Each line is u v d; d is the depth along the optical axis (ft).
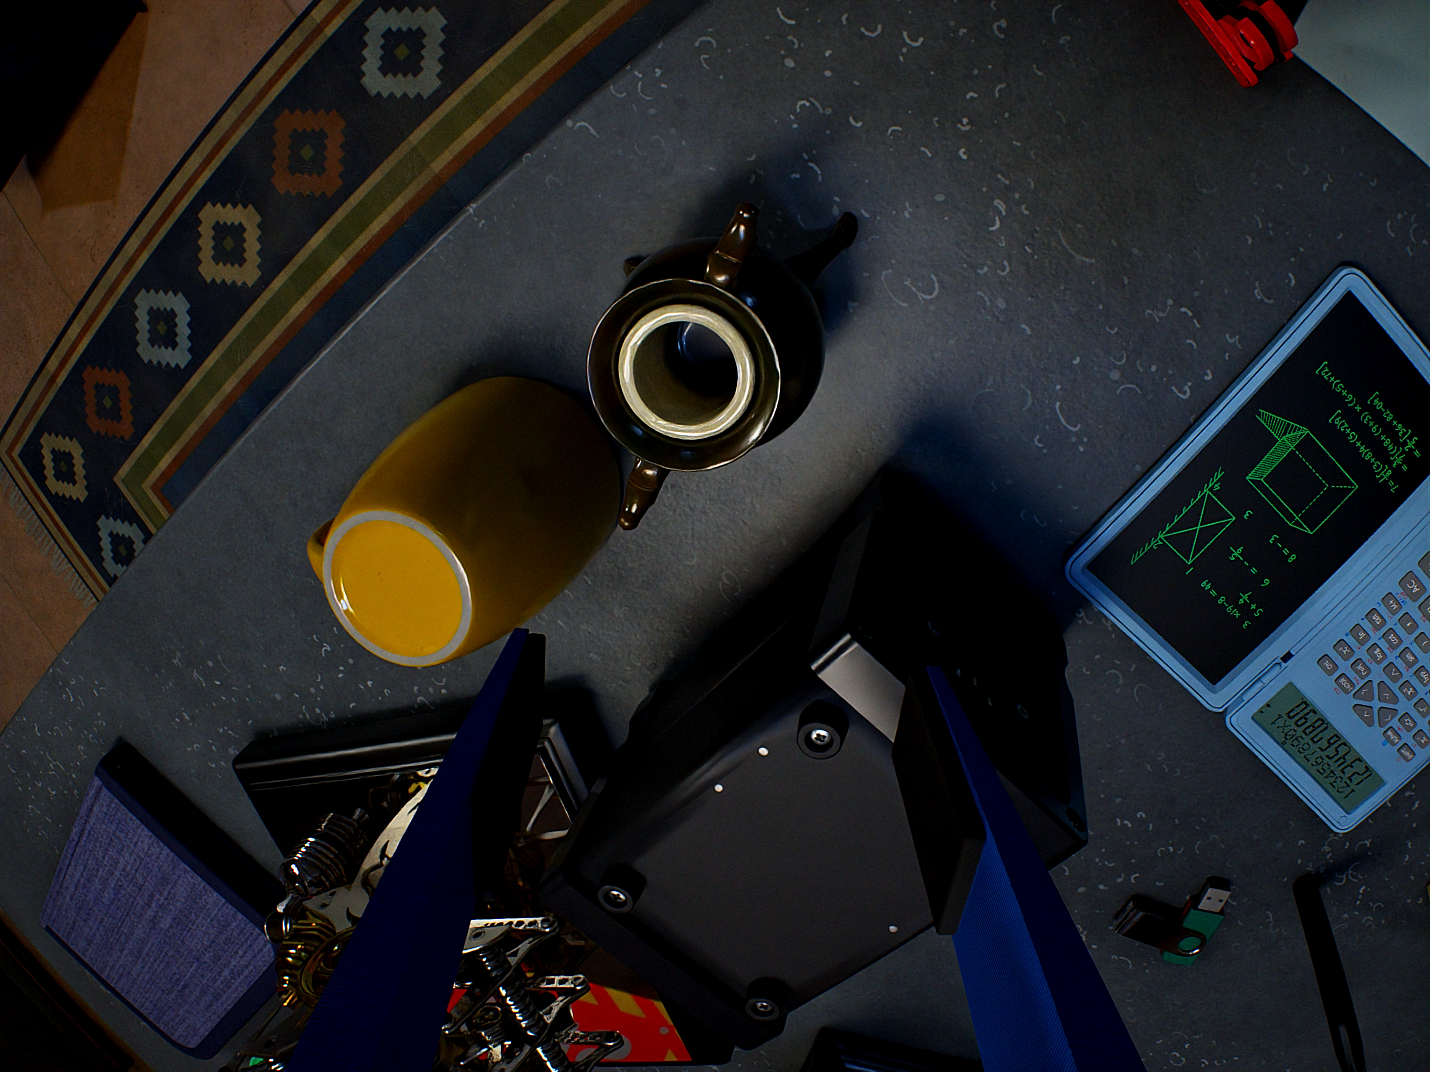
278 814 1.641
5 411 4.927
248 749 1.682
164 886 1.862
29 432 4.910
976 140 1.099
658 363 1.051
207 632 1.662
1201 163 1.044
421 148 3.827
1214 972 1.473
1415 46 0.904
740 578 1.385
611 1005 1.632
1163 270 1.104
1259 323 1.097
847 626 0.891
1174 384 1.153
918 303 1.191
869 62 1.091
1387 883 1.339
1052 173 1.093
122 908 1.954
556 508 1.187
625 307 0.946
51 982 7.427
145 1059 2.451
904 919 1.014
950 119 1.096
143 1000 2.113
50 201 4.329
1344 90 0.954
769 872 1.027
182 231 4.207
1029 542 1.273
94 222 4.316
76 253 4.409
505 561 1.103
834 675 0.901
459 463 1.115
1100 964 1.512
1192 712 1.309
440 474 1.095
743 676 1.122
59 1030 7.136
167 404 4.594
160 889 1.871
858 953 1.046
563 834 1.494
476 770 0.291
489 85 3.669
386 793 1.551
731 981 1.105
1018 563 1.288
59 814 2.034
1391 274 1.028
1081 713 1.348
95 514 4.999
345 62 3.741
